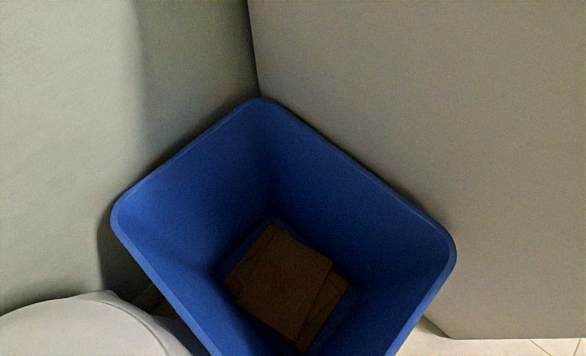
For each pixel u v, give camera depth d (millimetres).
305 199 635
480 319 536
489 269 418
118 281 570
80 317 307
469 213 369
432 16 242
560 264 325
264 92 513
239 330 508
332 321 714
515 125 256
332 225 620
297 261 755
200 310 397
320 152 472
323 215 621
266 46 421
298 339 691
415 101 310
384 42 288
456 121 293
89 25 283
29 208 345
